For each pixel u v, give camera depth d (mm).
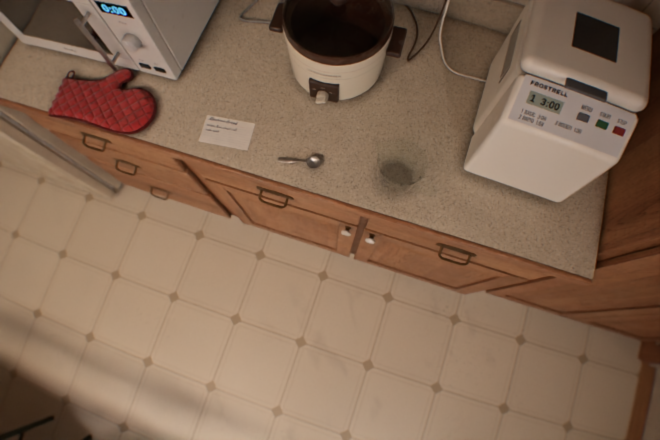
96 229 1889
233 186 1190
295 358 1721
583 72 675
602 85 671
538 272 1005
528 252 902
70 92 1008
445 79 1021
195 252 1850
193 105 1018
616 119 686
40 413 1672
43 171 1696
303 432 1643
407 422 1643
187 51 1020
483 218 925
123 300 1800
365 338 1736
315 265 1822
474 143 898
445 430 1630
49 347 1748
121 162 1379
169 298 1798
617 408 1624
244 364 1719
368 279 1801
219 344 1742
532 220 921
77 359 1734
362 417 1653
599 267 927
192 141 992
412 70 1030
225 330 1757
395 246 1254
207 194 1464
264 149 982
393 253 1359
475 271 1226
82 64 1062
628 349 1688
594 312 1375
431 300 1771
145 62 976
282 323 1760
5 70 1069
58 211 1918
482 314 1750
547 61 683
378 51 852
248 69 1041
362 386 1685
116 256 1853
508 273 1133
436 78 1023
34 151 1329
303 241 1716
